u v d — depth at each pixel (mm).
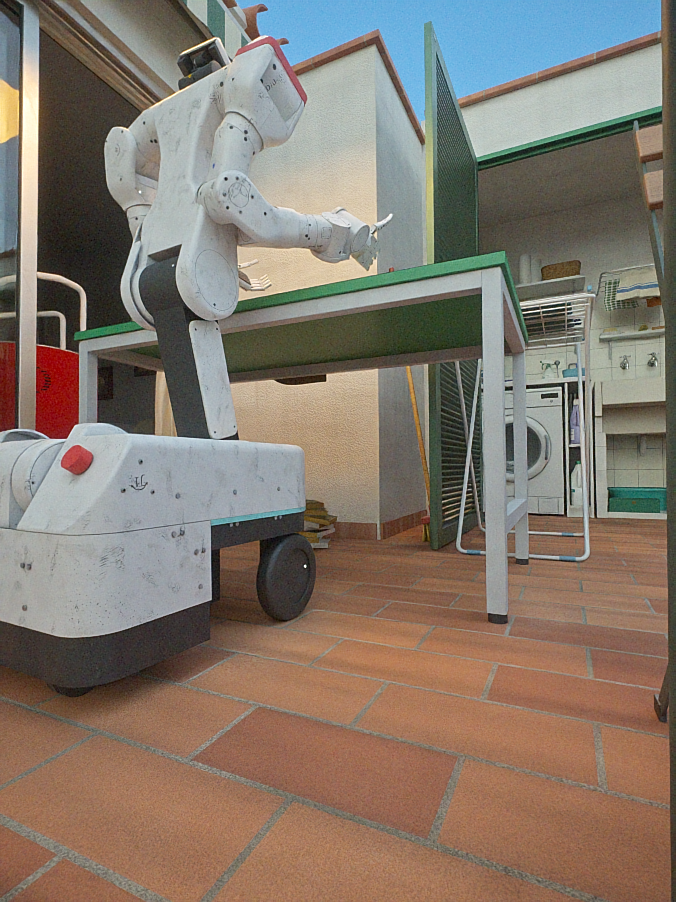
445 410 1997
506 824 434
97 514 626
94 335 1517
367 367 1833
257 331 1470
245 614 1065
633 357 3442
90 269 6071
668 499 248
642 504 2945
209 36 2283
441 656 821
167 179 1075
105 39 1933
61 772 514
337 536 2227
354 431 2214
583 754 539
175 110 1097
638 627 961
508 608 1096
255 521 898
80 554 619
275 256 2424
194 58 1156
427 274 1057
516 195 3460
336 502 2246
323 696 680
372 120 2207
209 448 795
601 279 3540
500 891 366
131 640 656
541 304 1663
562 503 3081
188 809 457
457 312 1303
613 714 625
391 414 2325
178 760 533
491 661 798
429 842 414
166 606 706
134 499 664
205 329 1068
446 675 746
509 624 985
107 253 5941
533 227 3752
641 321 3425
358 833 425
